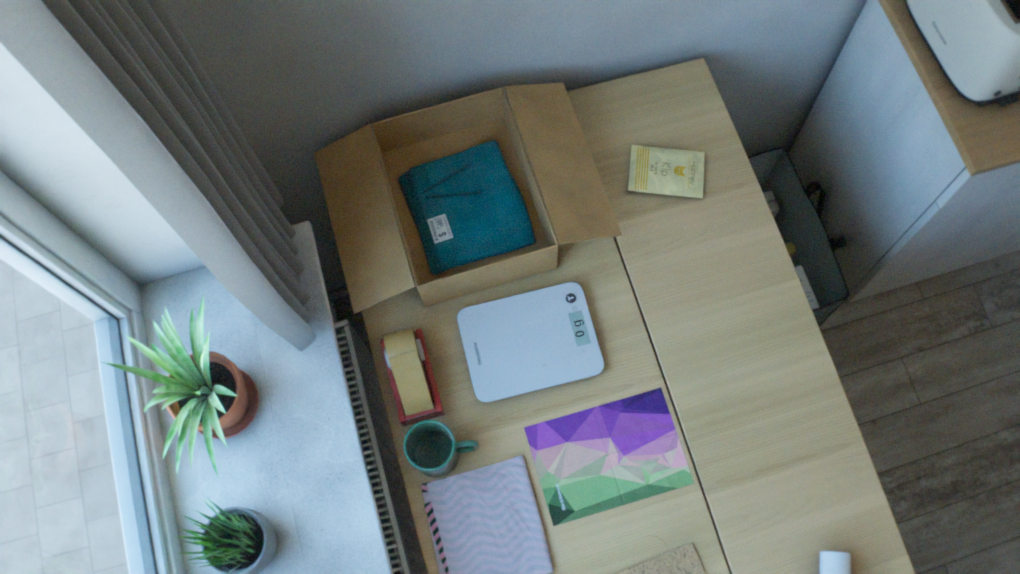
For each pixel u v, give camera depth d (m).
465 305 1.534
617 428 1.455
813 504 1.405
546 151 1.524
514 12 1.441
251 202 1.165
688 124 1.647
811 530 1.391
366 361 1.732
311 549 1.273
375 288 1.458
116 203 1.180
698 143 1.633
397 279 1.447
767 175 2.255
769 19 1.671
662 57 1.697
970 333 2.258
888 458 2.153
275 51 1.356
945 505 2.109
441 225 1.552
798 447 1.437
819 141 2.067
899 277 2.068
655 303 1.528
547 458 1.441
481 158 1.598
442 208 1.566
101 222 1.212
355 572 1.261
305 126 1.572
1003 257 2.329
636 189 1.594
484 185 1.580
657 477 1.426
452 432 1.460
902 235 1.808
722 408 1.463
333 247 2.061
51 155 1.038
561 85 1.600
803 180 2.223
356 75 1.477
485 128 1.649
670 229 1.575
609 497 1.417
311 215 1.886
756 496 1.412
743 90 1.913
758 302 1.525
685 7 1.560
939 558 2.066
